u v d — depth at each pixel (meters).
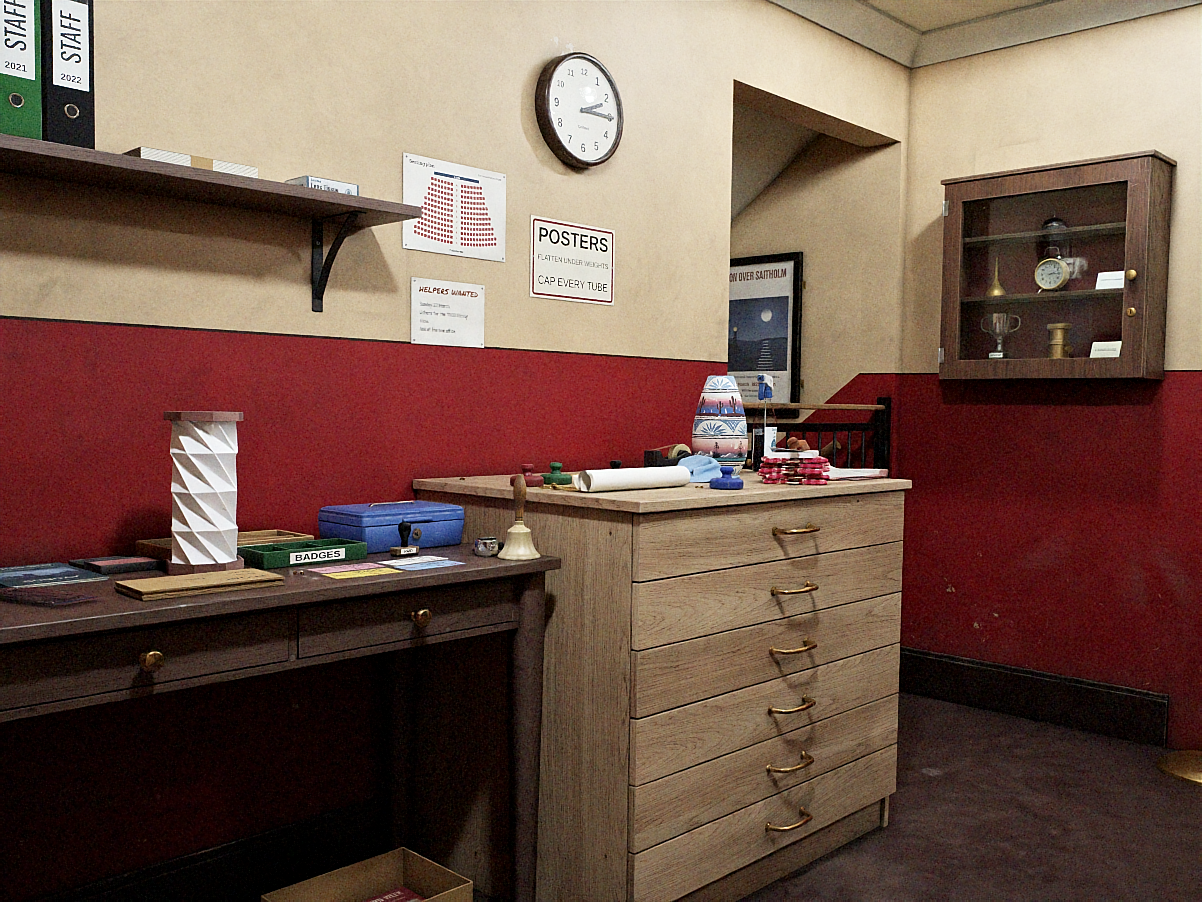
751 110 3.846
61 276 1.884
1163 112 3.359
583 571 2.078
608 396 2.886
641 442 2.990
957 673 3.868
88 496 1.934
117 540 1.975
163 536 2.036
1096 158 3.302
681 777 2.095
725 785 2.199
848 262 4.093
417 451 2.447
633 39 2.890
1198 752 3.244
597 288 2.834
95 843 1.972
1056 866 2.500
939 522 3.919
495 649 2.269
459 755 2.365
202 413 1.771
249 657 1.652
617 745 2.028
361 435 2.338
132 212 1.966
